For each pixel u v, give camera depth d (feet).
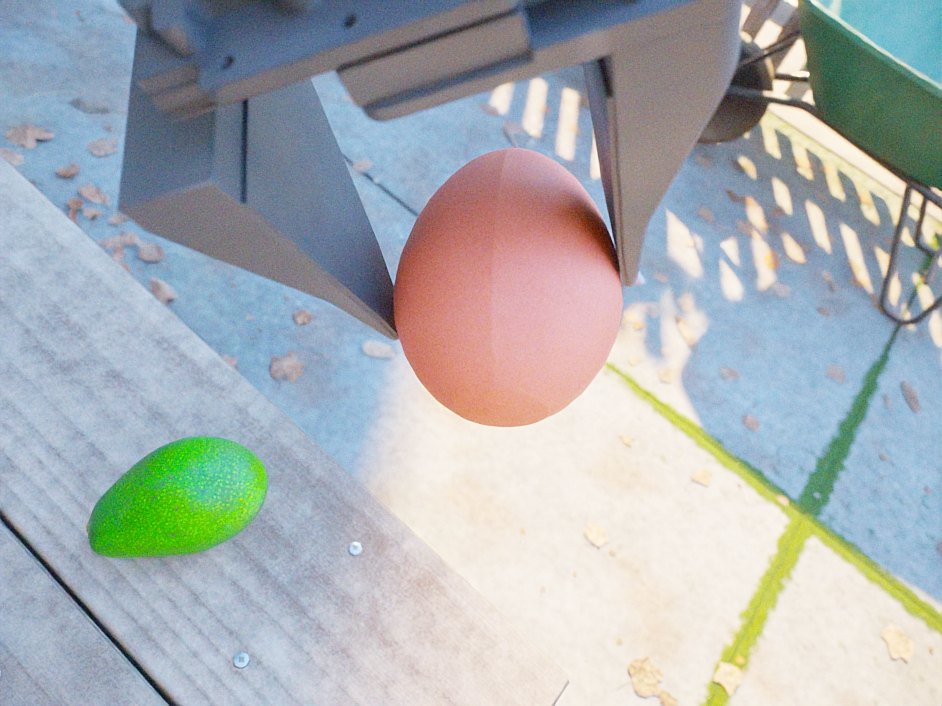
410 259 0.565
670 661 4.140
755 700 4.134
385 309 0.609
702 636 4.285
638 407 5.220
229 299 4.830
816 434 5.531
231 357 4.566
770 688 4.202
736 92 6.837
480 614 1.310
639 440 5.041
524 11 0.361
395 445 4.497
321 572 1.279
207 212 0.439
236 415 1.417
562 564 4.320
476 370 0.530
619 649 4.102
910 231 7.702
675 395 5.387
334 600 1.257
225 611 1.200
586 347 0.542
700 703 4.039
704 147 7.609
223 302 4.802
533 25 0.364
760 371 5.787
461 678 1.236
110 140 5.388
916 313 6.833
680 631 4.266
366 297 0.575
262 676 1.157
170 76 0.371
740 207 7.114
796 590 4.649
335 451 4.364
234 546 1.267
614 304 0.563
